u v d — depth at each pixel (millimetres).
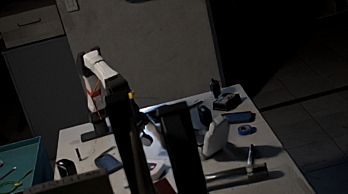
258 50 5139
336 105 3862
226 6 5392
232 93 2464
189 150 579
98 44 3621
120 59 3683
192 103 2540
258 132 2167
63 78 3816
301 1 5765
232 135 2190
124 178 2072
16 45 3684
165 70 3759
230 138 2172
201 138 2144
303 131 3640
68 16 3520
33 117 3898
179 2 3586
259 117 2277
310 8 5586
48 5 3625
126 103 634
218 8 6686
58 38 3696
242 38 5266
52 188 613
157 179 2016
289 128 3715
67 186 614
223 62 5057
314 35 5177
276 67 4690
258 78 4565
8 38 3658
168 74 3774
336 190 3001
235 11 5707
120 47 3650
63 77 3813
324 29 5262
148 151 2220
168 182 1858
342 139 3450
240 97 2488
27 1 3901
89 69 2203
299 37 5214
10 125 4801
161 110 678
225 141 2052
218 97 2523
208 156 2072
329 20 5373
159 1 3565
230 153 2070
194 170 541
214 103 2419
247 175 1858
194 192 507
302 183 1803
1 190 2224
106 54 3655
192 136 686
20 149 2530
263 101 4163
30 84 3799
